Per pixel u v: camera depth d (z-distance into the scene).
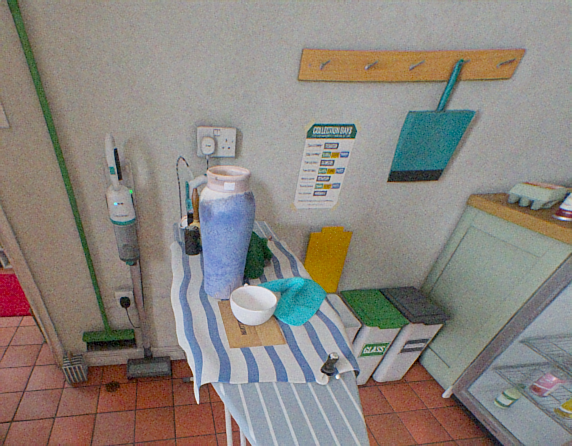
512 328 1.382
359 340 1.553
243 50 1.039
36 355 1.878
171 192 1.281
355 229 1.523
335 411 0.546
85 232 1.335
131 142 1.150
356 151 1.291
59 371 1.790
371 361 1.665
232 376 0.596
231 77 1.076
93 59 1.002
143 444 1.471
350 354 0.653
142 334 1.683
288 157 1.263
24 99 1.040
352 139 1.258
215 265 0.719
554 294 1.242
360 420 0.534
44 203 1.240
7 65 0.989
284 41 1.043
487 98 1.256
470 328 1.567
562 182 1.550
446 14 1.078
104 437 1.489
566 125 1.380
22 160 1.141
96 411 1.600
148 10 0.956
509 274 1.383
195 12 0.972
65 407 1.607
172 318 1.711
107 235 1.357
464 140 1.339
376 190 1.412
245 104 1.129
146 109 1.096
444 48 1.132
